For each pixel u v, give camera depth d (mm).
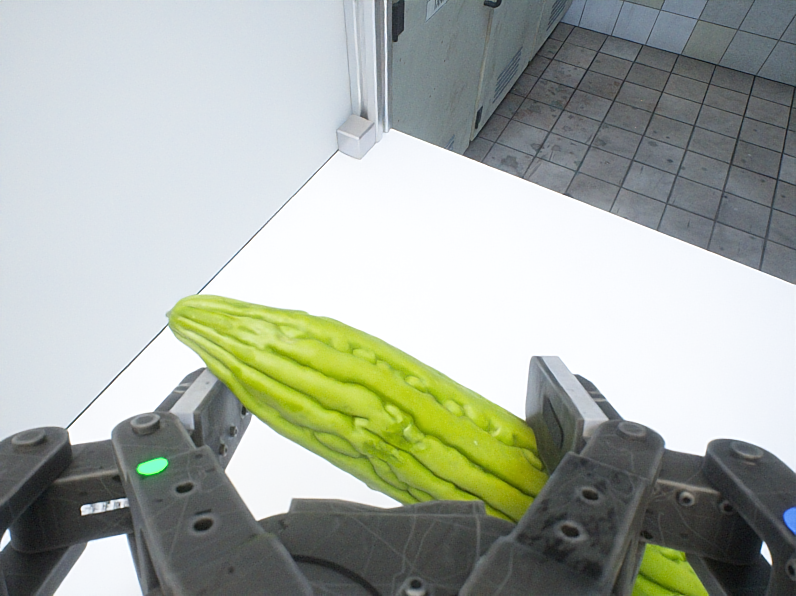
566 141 1859
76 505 91
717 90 2039
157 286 365
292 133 428
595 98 2006
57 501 89
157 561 61
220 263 419
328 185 479
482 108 1613
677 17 2084
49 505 89
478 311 400
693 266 426
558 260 429
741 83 2066
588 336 388
